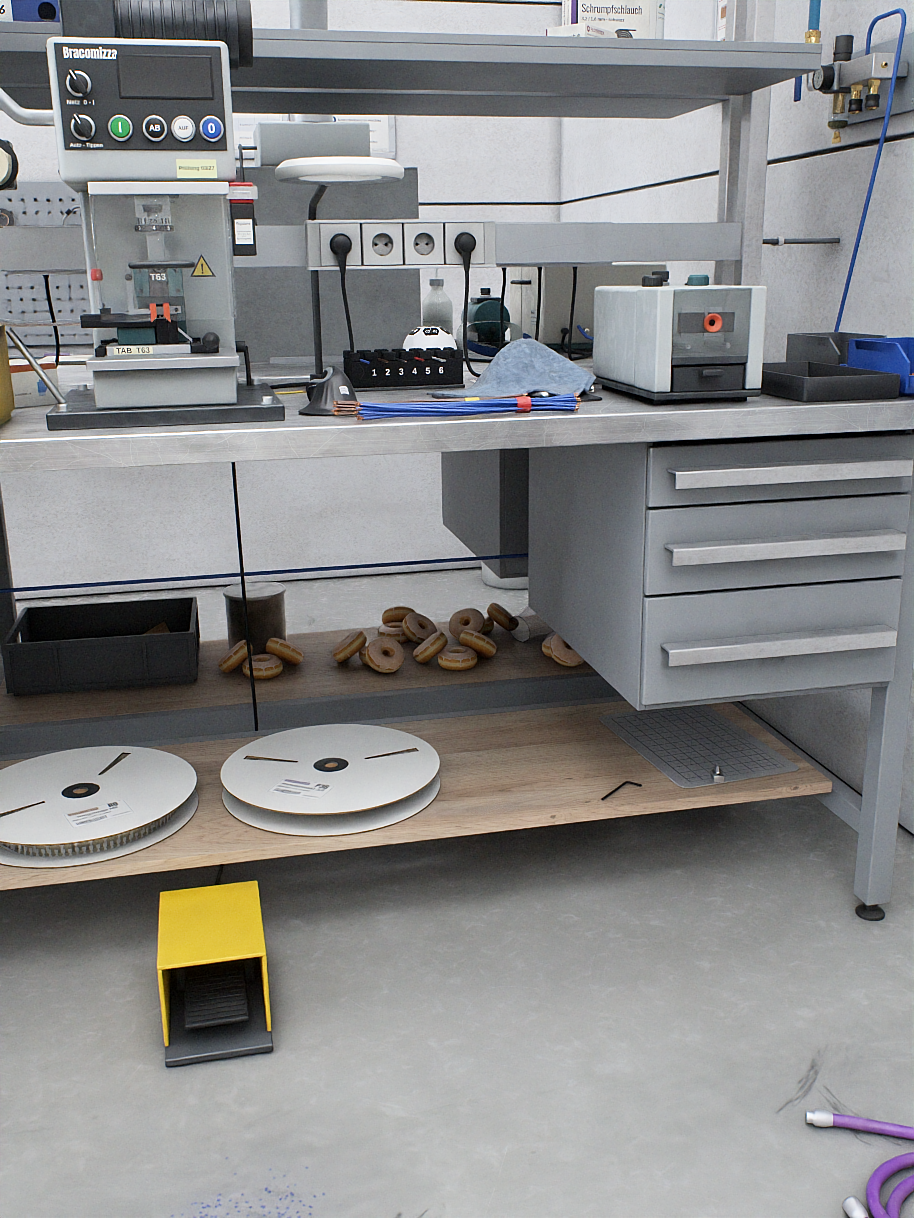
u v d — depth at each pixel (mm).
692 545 1656
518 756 2152
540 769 2094
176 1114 1534
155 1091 1578
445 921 1980
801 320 2508
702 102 2289
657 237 2216
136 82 1442
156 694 2502
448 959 1871
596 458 1840
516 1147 1467
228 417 1512
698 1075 1592
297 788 1933
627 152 3401
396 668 2599
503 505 2466
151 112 1457
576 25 1908
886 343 1717
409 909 2020
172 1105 1551
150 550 4053
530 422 1526
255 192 1494
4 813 1865
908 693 1852
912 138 2086
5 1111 1545
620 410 1586
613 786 2020
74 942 1936
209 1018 1638
